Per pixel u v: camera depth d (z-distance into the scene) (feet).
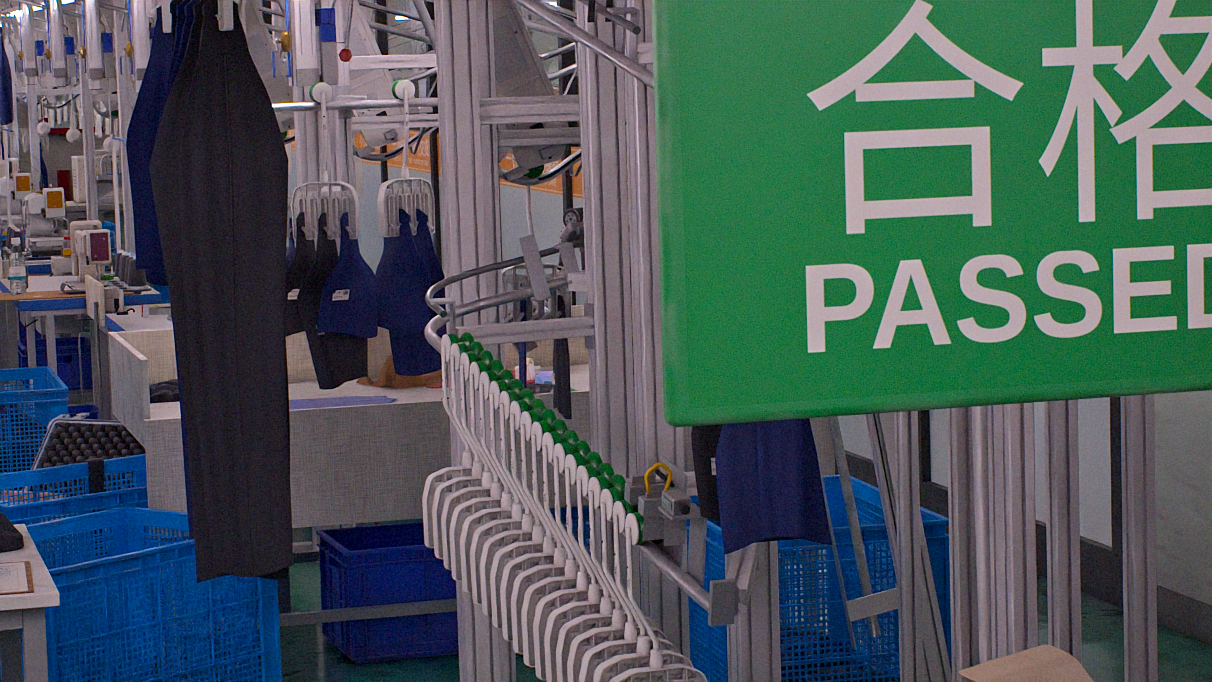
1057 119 2.437
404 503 25.644
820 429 26.665
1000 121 2.423
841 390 2.406
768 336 2.384
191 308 22.029
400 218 26.587
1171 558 26.496
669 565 16.152
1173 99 2.465
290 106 26.253
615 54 17.042
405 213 26.532
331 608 26.875
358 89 29.976
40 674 16.757
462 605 21.703
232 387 22.192
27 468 34.460
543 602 17.471
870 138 2.393
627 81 19.266
